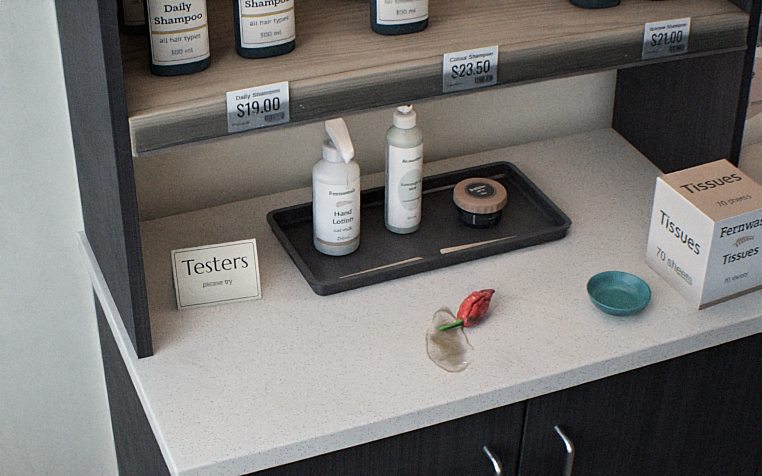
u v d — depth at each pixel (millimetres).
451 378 1381
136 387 1443
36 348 1765
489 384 1368
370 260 1565
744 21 1404
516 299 1485
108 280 1546
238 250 1503
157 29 1306
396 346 1433
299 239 1613
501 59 1347
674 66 1593
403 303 1495
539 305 1472
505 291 1499
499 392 1367
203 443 1331
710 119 1543
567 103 1752
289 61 1349
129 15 1413
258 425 1347
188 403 1384
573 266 1529
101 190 1435
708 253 1389
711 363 1462
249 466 1326
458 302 1489
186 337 1476
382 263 1558
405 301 1498
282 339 1459
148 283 1567
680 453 1546
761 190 1411
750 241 1405
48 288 1713
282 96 1299
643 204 1629
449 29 1392
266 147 1664
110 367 1723
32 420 1836
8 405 1808
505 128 1749
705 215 1376
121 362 1600
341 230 1551
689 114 1588
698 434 1535
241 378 1410
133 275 1382
